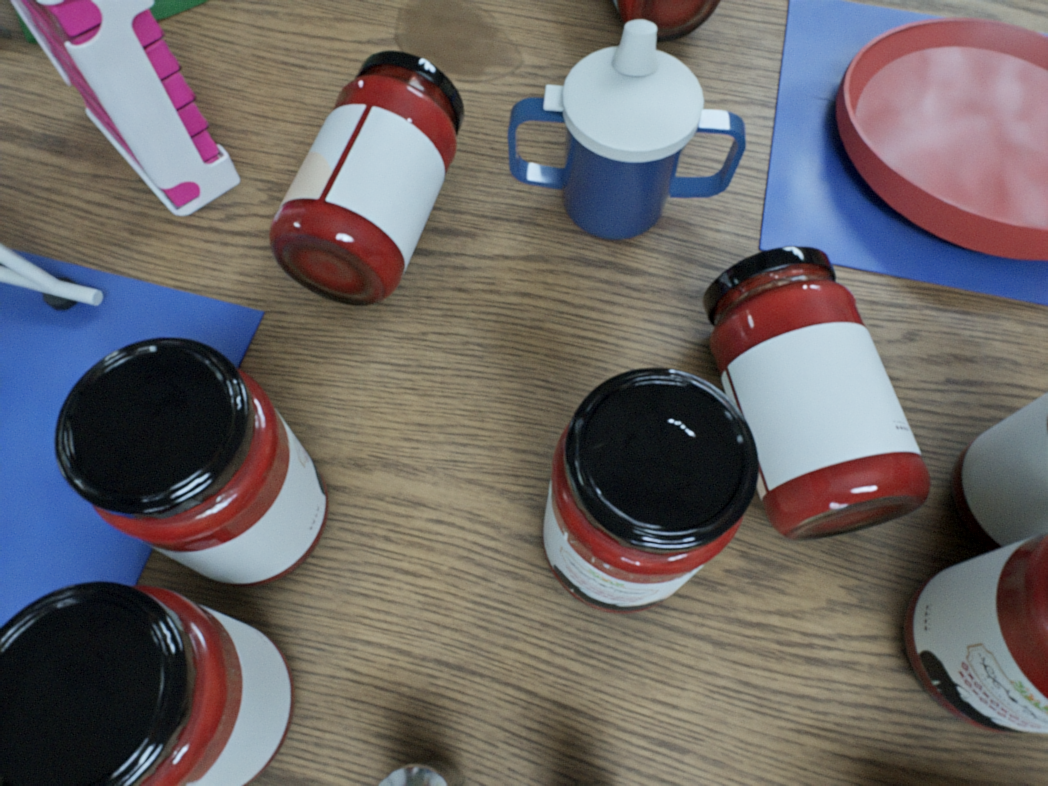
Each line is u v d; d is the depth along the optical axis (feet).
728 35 1.988
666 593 1.210
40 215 1.738
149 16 1.381
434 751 1.283
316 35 1.981
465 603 1.384
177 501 0.956
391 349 1.599
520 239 1.717
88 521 1.437
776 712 1.311
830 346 1.297
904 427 1.271
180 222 1.732
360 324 1.624
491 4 2.032
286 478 1.150
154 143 1.546
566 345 1.605
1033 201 1.744
